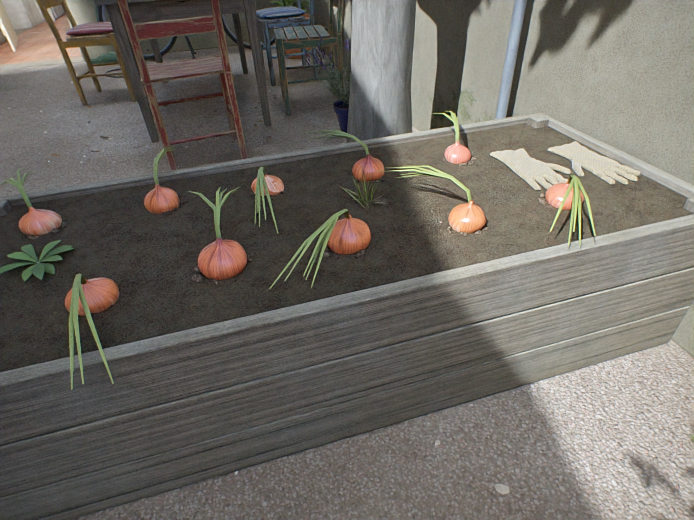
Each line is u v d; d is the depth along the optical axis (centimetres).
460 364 95.9
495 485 90.3
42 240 100.0
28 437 72.4
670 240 91.5
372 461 96.1
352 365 85.5
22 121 299.8
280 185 112.5
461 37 188.9
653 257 93.3
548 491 89.4
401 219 100.1
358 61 165.3
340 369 85.2
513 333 94.8
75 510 87.2
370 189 112.5
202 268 84.7
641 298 101.3
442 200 106.2
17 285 86.9
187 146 247.9
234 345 73.6
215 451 89.0
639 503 86.7
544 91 147.2
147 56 429.2
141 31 176.4
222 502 90.6
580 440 97.8
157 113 196.5
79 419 73.3
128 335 74.4
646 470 91.9
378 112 172.6
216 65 210.0
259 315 74.2
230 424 85.4
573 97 135.6
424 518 86.4
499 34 163.8
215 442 87.3
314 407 89.9
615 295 97.5
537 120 139.6
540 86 148.5
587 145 127.7
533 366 105.2
